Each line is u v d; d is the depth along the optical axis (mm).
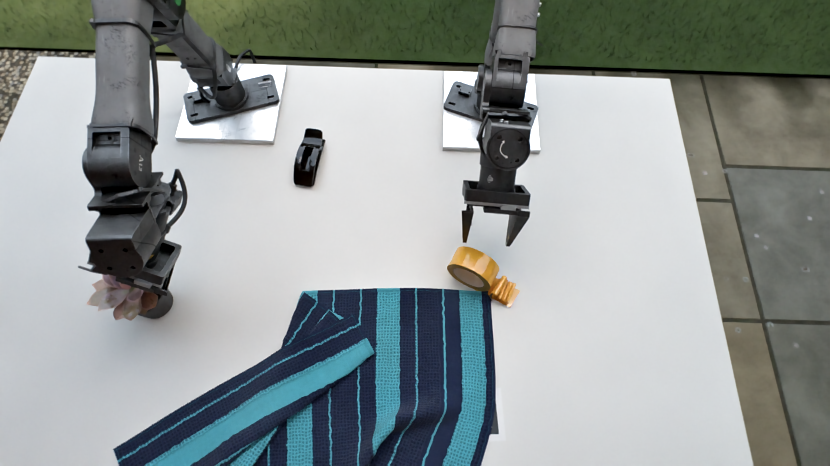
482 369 895
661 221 1023
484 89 773
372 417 857
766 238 1895
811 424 1627
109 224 646
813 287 1819
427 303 942
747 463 842
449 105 1105
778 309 1783
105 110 645
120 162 639
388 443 842
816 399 1660
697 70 2304
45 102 1118
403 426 837
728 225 1915
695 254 995
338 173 1056
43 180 1038
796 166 2028
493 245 995
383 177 1054
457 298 947
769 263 1854
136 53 659
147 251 659
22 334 909
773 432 1616
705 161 2030
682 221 1024
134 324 920
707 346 921
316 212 1019
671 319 940
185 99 1100
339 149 1081
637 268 981
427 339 915
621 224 1019
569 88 1159
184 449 834
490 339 917
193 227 1000
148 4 684
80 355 896
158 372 886
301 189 1039
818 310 1784
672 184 1059
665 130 1115
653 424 864
